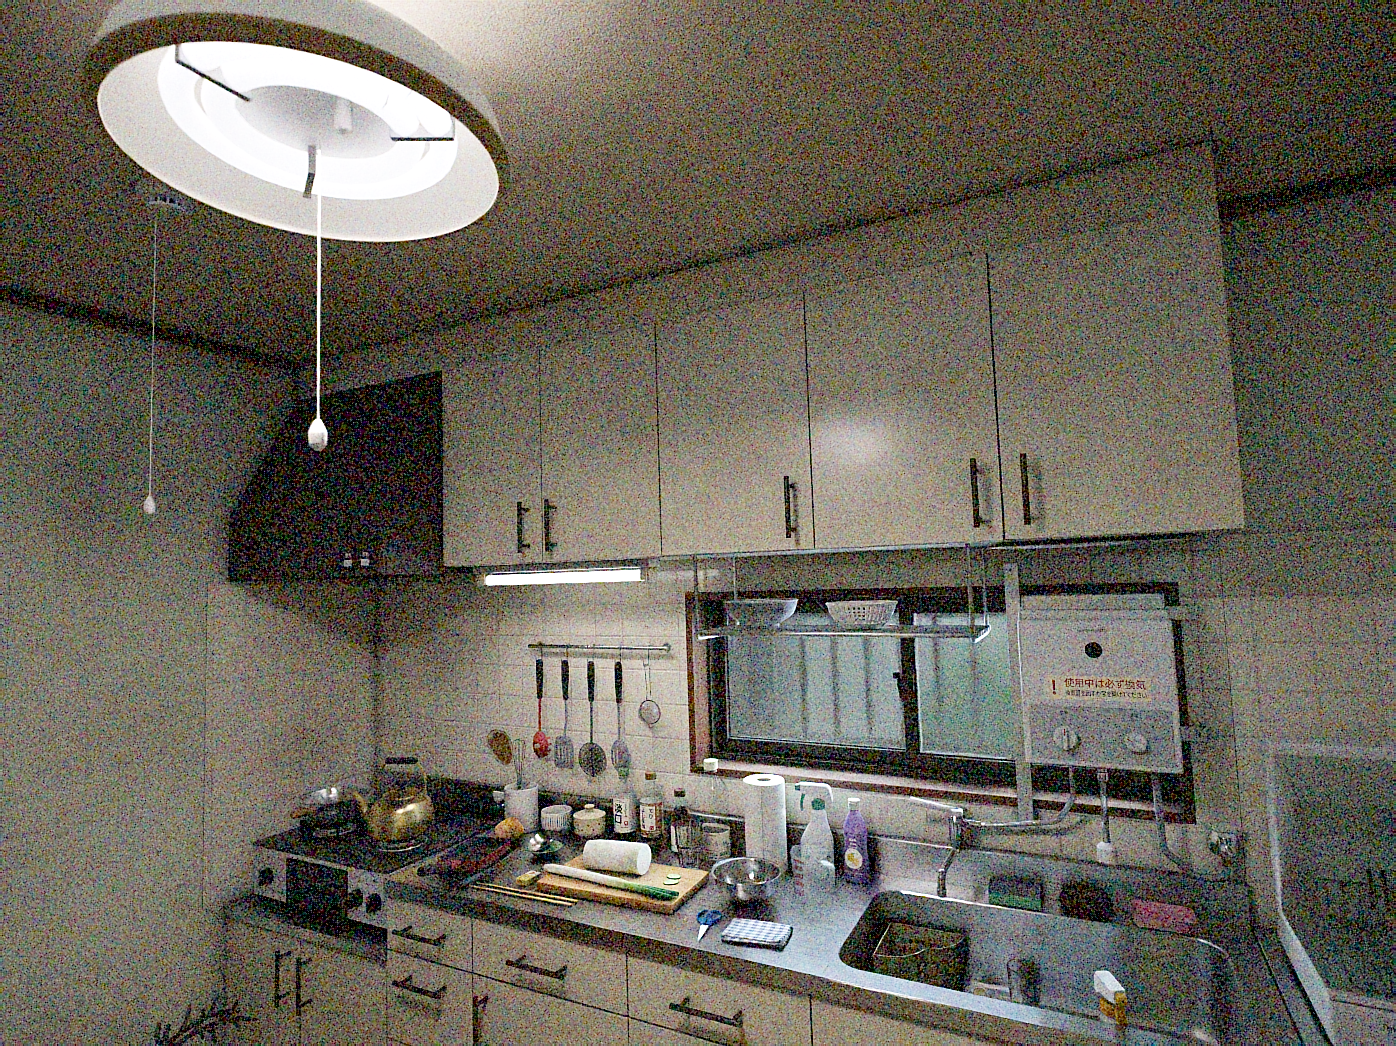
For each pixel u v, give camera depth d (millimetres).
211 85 772
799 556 2072
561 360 2053
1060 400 1478
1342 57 1183
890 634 1681
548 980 1728
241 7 655
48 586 1948
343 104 835
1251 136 1396
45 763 1920
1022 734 1771
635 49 1115
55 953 1914
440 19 1043
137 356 2166
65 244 1673
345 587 2721
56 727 1945
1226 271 1657
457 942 1860
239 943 2251
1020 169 1486
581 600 2402
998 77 1205
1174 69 1199
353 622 2741
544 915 1728
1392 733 1486
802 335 1734
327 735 2622
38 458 1946
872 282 1664
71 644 1984
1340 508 1546
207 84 776
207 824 2254
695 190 1527
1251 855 1579
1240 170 1517
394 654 2777
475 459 2180
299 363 2596
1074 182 1504
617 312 2000
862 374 1664
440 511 2228
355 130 898
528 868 2019
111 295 1966
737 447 1796
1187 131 1373
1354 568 1525
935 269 1602
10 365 1907
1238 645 1607
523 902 1805
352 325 2248
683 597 2232
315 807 2277
